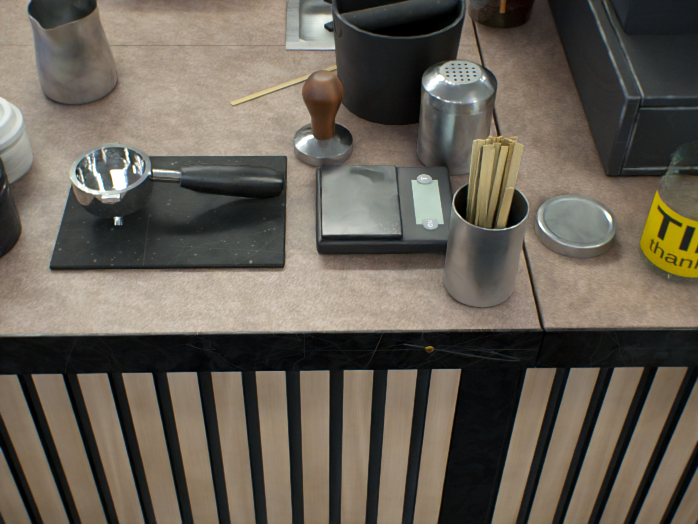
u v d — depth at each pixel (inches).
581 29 39.30
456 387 35.40
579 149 37.58
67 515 41.00
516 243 29.87
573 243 33.09
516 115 39.10
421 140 36.18
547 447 38.43
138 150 33.76
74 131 37.96
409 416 36.59
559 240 33.19
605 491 41.45
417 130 38.32
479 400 36.12
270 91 39.95
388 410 36.29
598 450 38.49
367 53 36.27
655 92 33.88
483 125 35.08
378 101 37.76
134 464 39.19
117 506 40.50
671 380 35.40
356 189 34.35
